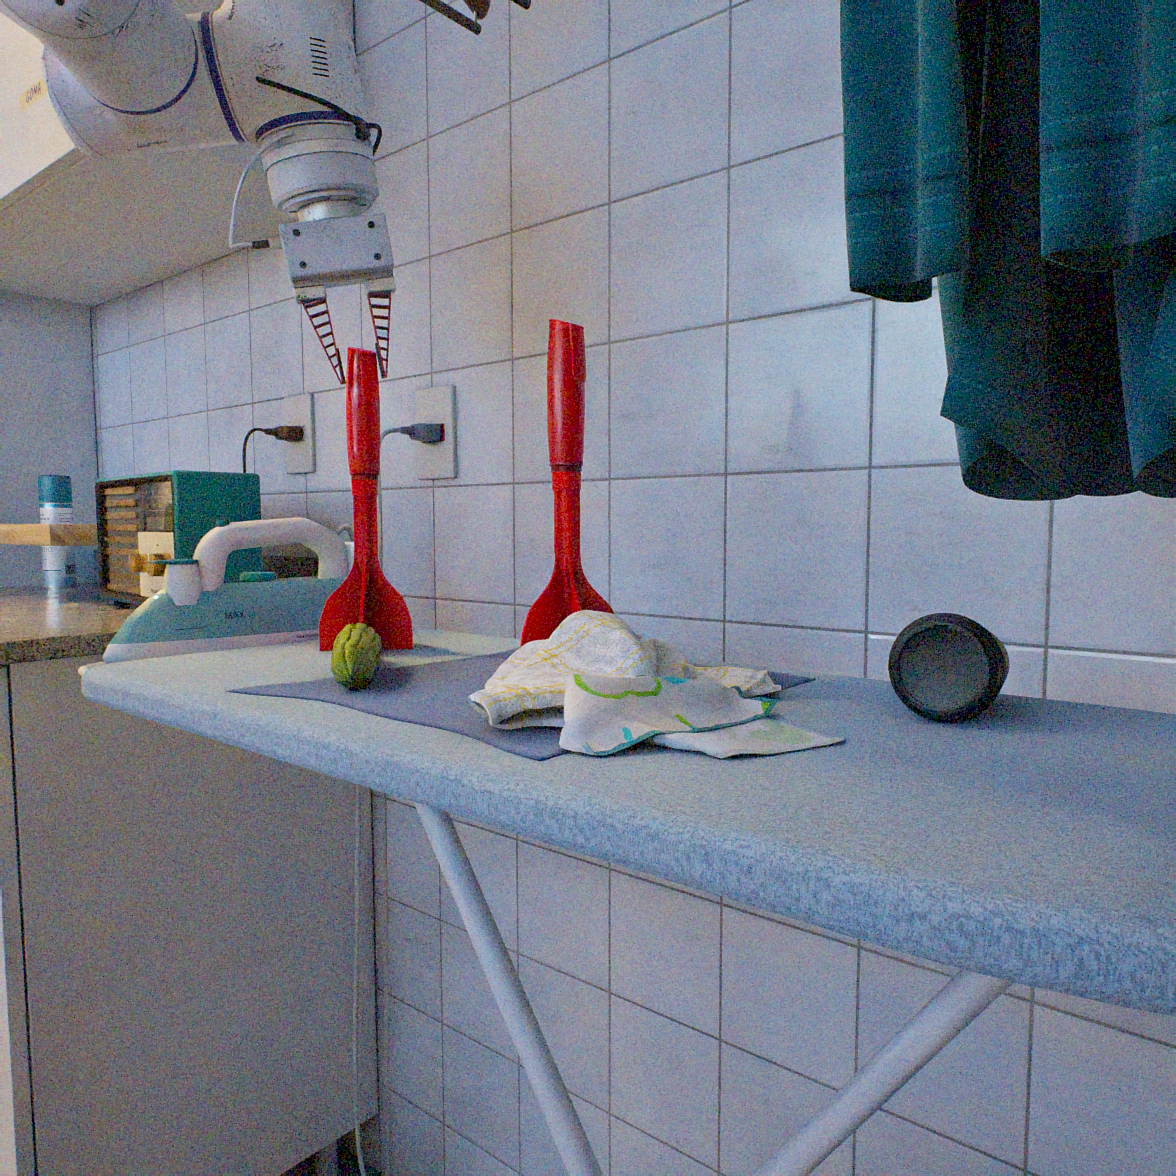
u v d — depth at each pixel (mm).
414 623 1220
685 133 896
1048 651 711
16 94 1160
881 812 368
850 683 664
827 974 854
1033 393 331
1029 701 596
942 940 292
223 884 1134
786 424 845
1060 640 705
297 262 772
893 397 778
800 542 843
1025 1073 743
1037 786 403
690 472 918
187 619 874
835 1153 861
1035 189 318
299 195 763
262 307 1414
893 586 789
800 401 834
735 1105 932
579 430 724
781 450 850
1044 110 251
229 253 1461
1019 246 309
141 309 1682
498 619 1114
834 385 812
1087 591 691
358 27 1216
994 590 734
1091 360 470
